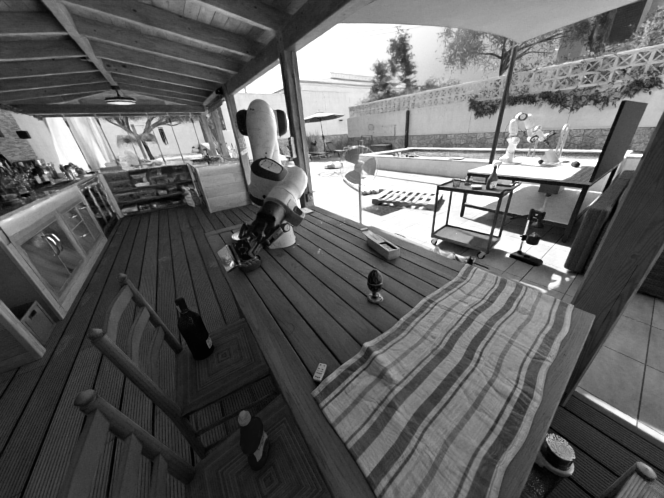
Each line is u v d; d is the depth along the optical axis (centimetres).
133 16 208.2
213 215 445.0
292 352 66.3
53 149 503.0
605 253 84.4
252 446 60.3
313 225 158.1
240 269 106.9
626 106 208.5
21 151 380.5
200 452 90.3
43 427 119.1
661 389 117.4
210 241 143.7
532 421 47.4
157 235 365.0
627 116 229.4
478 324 71.2
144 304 91.2
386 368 58.6
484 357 61.0
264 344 69.5
